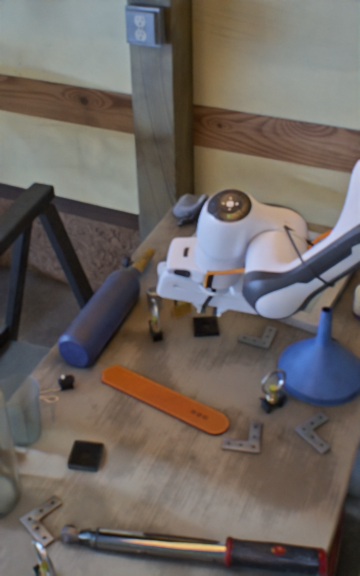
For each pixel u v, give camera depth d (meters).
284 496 1.059
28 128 2.546
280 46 1.984
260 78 2.056
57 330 2.602
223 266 1.157
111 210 2.547
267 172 2.191
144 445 1.150
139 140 2.172
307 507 1.042
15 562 0.985
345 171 2.067
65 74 2.363
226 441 1.146
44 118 2.491
